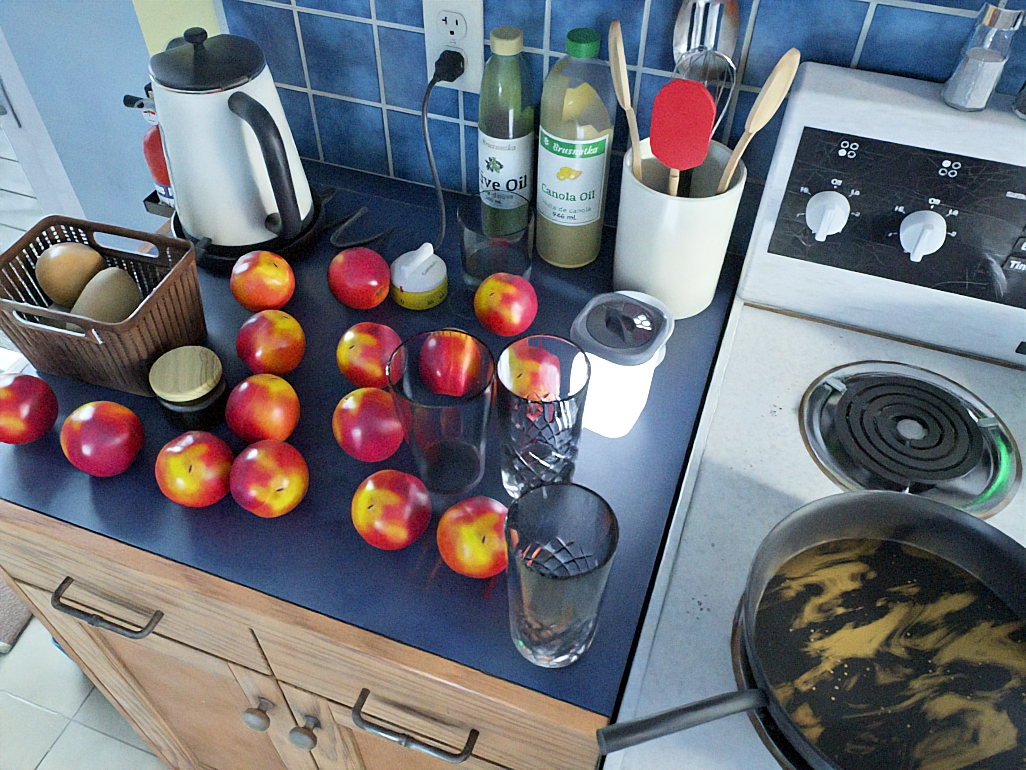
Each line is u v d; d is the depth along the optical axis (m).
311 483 0.771
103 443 0.731
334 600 0.691
